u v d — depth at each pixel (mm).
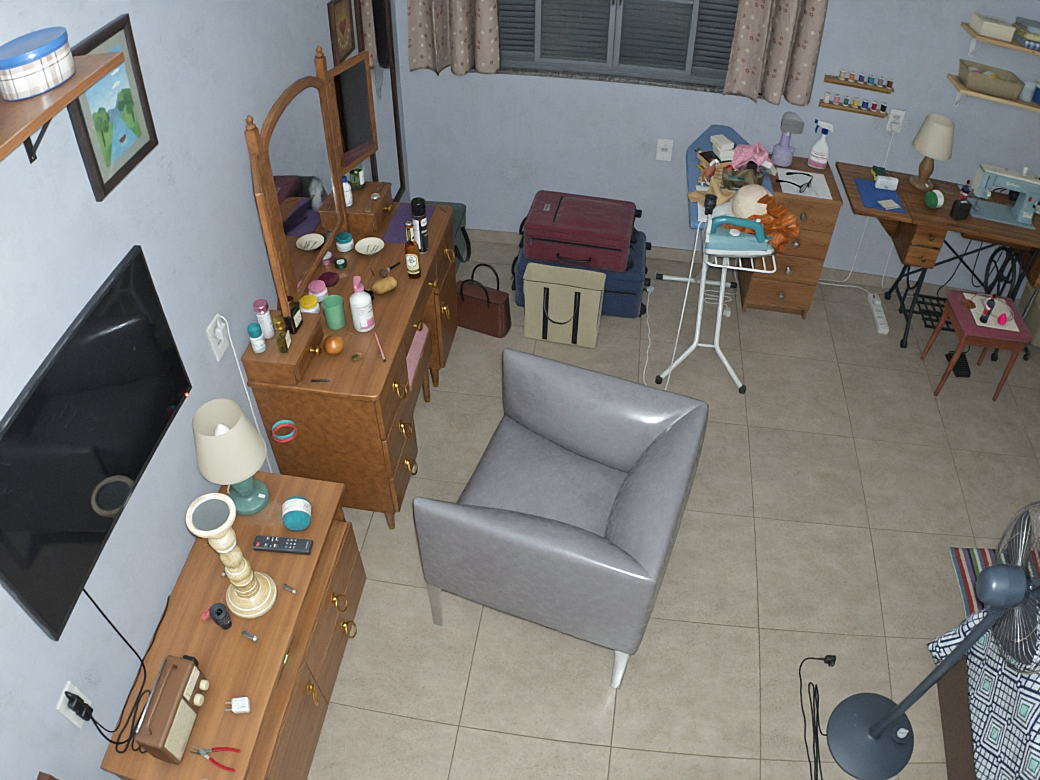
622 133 3604
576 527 2058
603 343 3596
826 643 2494
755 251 2665
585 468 2446
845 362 3514
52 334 1390
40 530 1256
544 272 3459
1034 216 3164
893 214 3079
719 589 2667
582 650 2509
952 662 1783
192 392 2019
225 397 2225
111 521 1500
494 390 3377
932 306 3673
